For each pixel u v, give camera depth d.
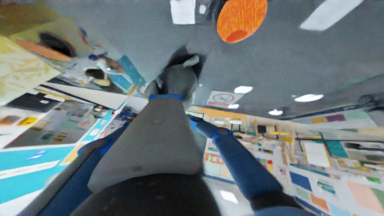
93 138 3.329
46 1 0.197
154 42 0.241
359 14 0.133
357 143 3.254
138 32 0.223
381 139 2.630
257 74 0.276
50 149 2.358
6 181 1.881
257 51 0.212
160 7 0.170
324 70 0.224
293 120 0.571
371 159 3.065
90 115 3.416
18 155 1.929
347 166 3.469
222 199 3.673
